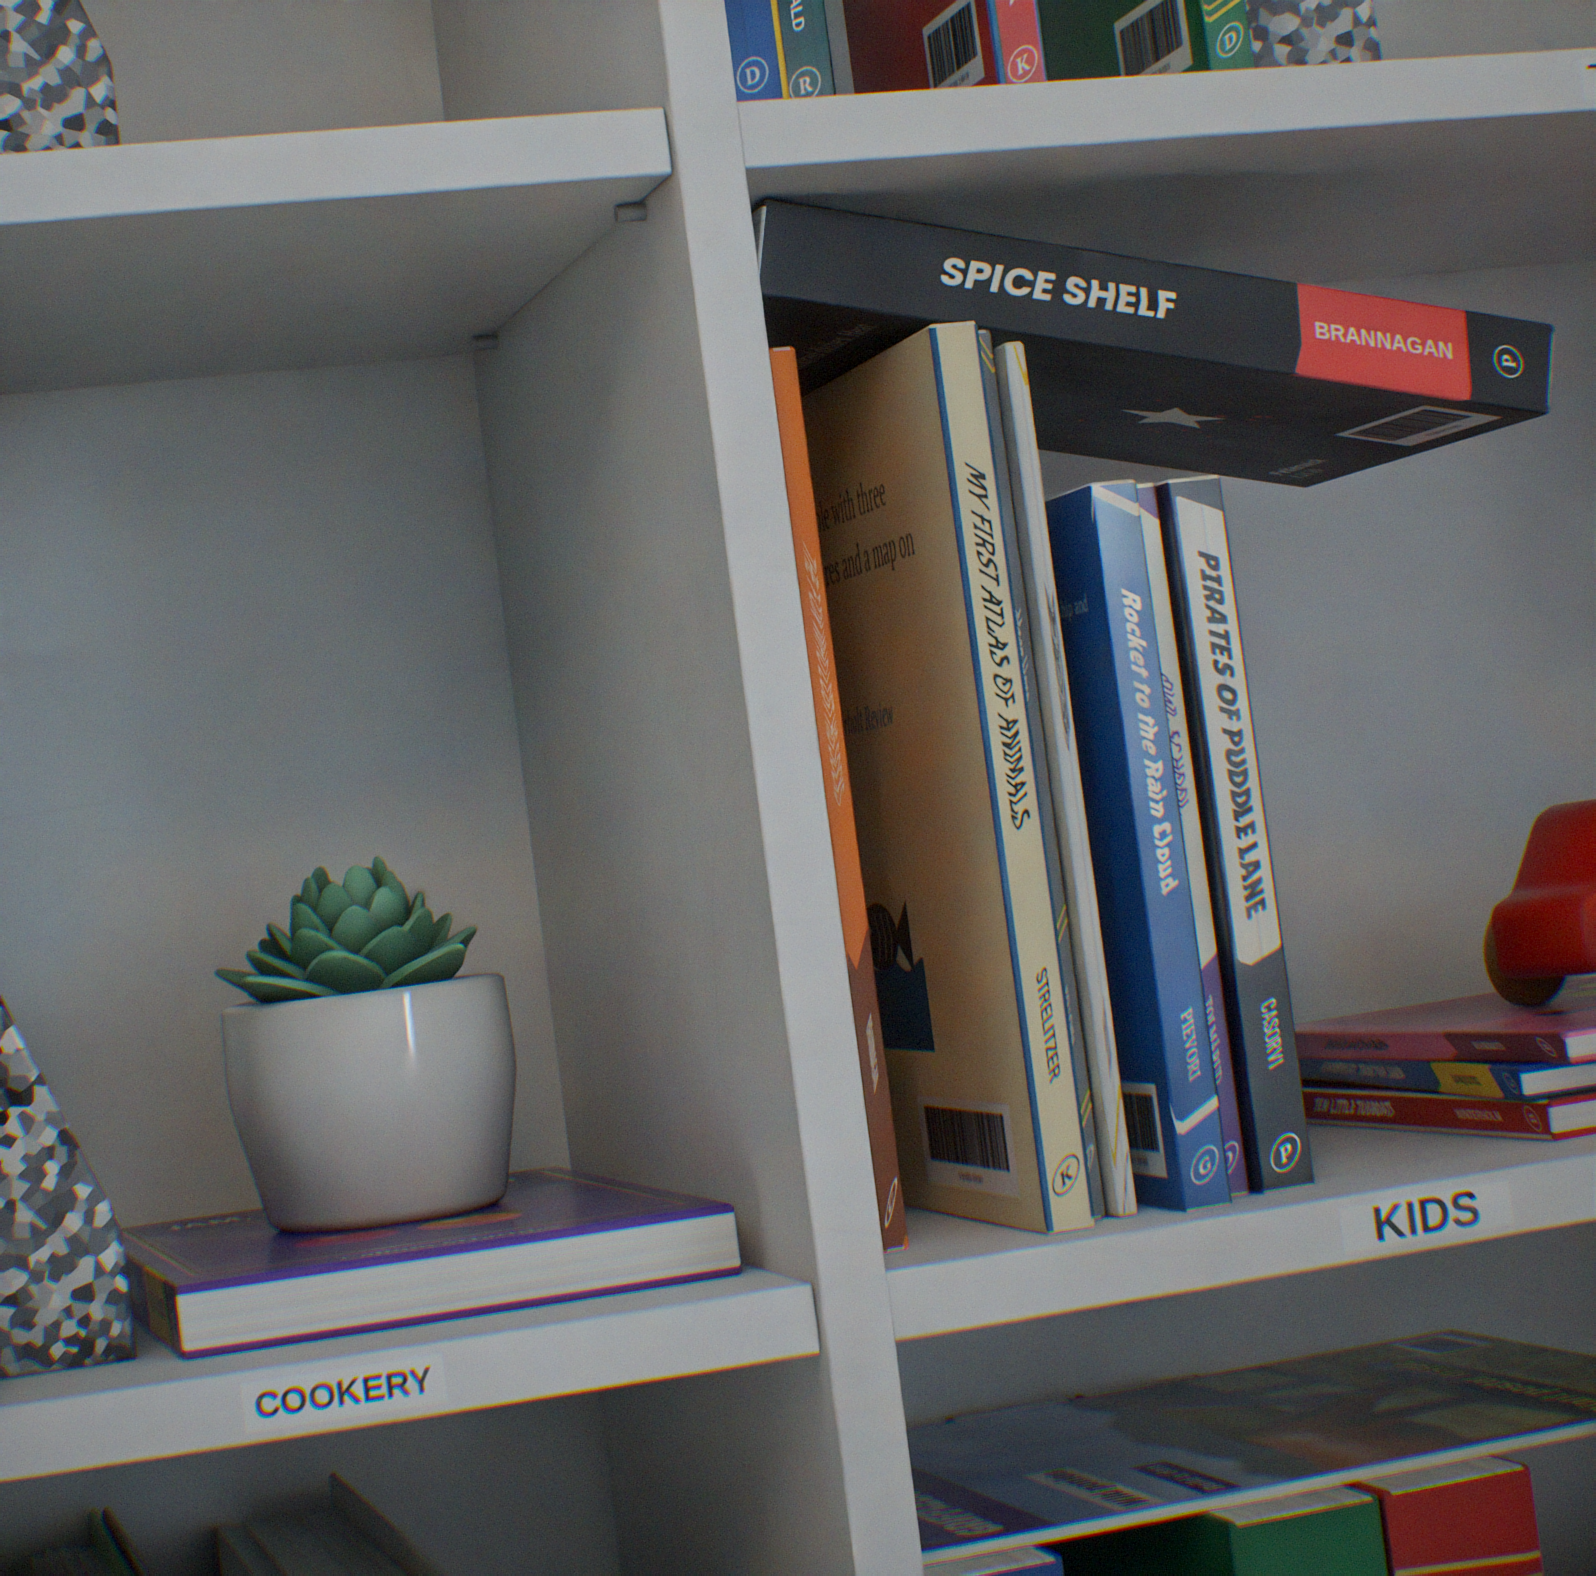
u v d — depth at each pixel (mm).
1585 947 1105
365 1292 934
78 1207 932
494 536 1219
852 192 1009
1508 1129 1053
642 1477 1143
